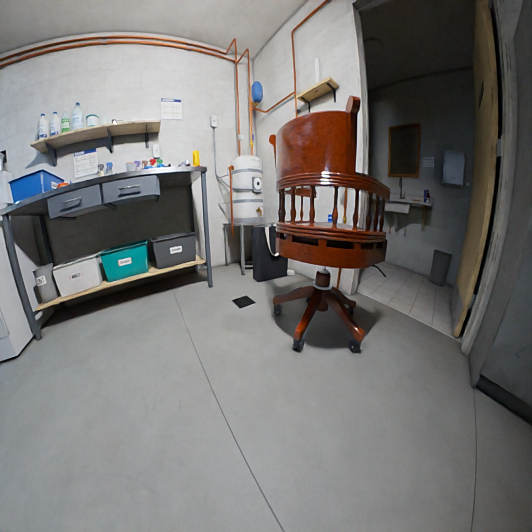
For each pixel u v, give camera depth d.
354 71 0.794
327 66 0.954
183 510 0.334
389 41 0.860
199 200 1.953
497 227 0.326
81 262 1.105
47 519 0.209
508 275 0.250
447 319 0.856
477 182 0.547
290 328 1.022
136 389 0.672
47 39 0.553
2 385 0.509
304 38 1.004
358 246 0.590
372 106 1.801
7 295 0.684
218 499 0.362
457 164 0.982
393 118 1.591
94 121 1.041
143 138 1.445
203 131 1.726
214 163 1.907
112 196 1.026
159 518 0.309
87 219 1.383
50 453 0.360
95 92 1.039
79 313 1.318
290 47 1.164
